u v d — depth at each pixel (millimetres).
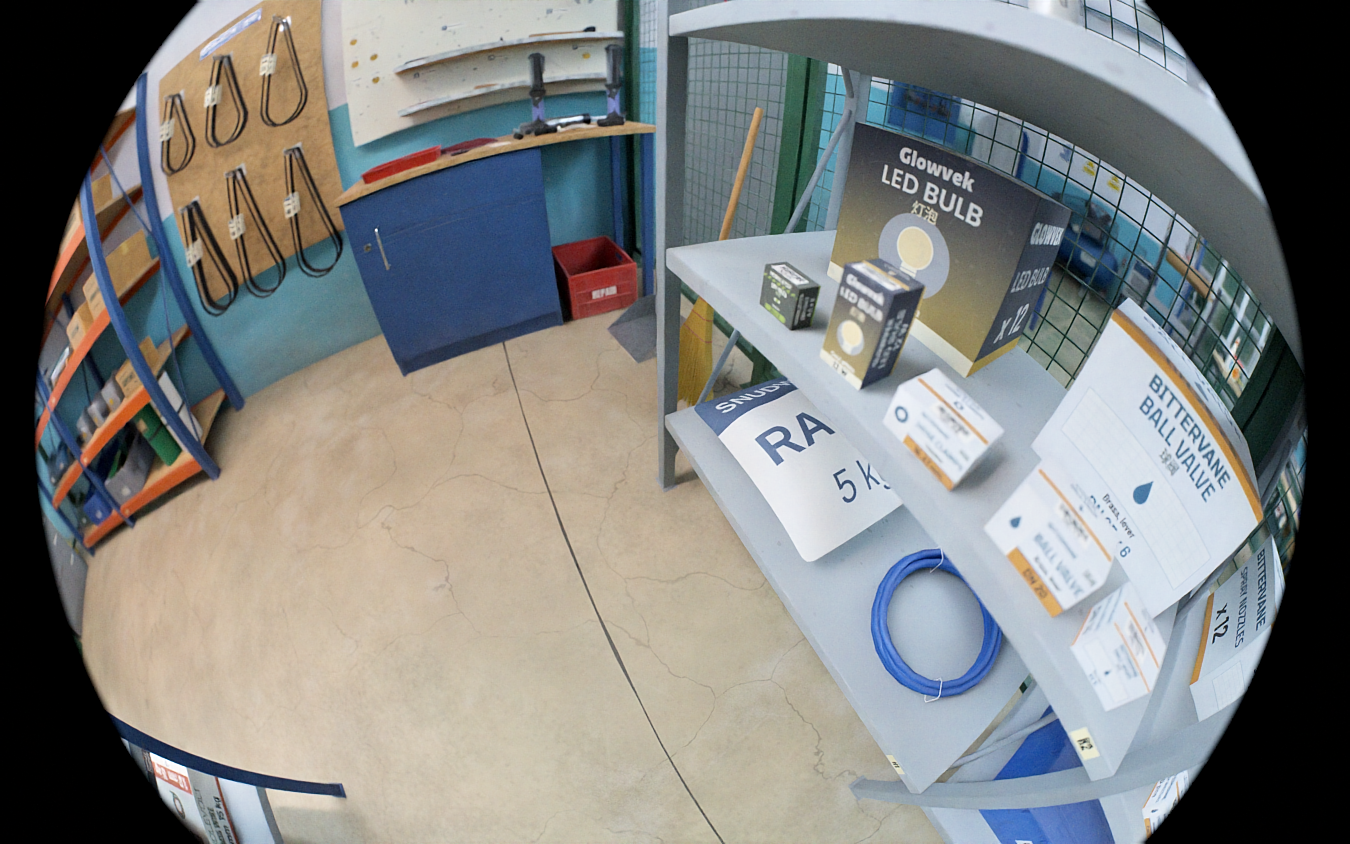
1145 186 174
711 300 579
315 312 1455
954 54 179
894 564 679
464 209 1180
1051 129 265
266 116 652
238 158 700
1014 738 329
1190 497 142
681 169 563
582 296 1688
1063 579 209
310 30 516
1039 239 309
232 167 703
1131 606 152
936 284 432
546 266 1489
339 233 1300
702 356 1234
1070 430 299
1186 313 1411
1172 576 154
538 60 1016
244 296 1142
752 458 741
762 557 703
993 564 266
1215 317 1132
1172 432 167
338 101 885
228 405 1363
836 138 626
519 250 1391
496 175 1151
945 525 307
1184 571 138
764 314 511
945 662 530
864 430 381
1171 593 151
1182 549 146
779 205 974
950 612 597
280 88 629
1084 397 274
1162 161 78
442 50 951
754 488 808
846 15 186
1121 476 236
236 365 1293
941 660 534
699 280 590
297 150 862
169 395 783
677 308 756
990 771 353
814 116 735
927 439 333
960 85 299
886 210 453
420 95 1055
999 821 246
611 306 1789
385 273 1175
